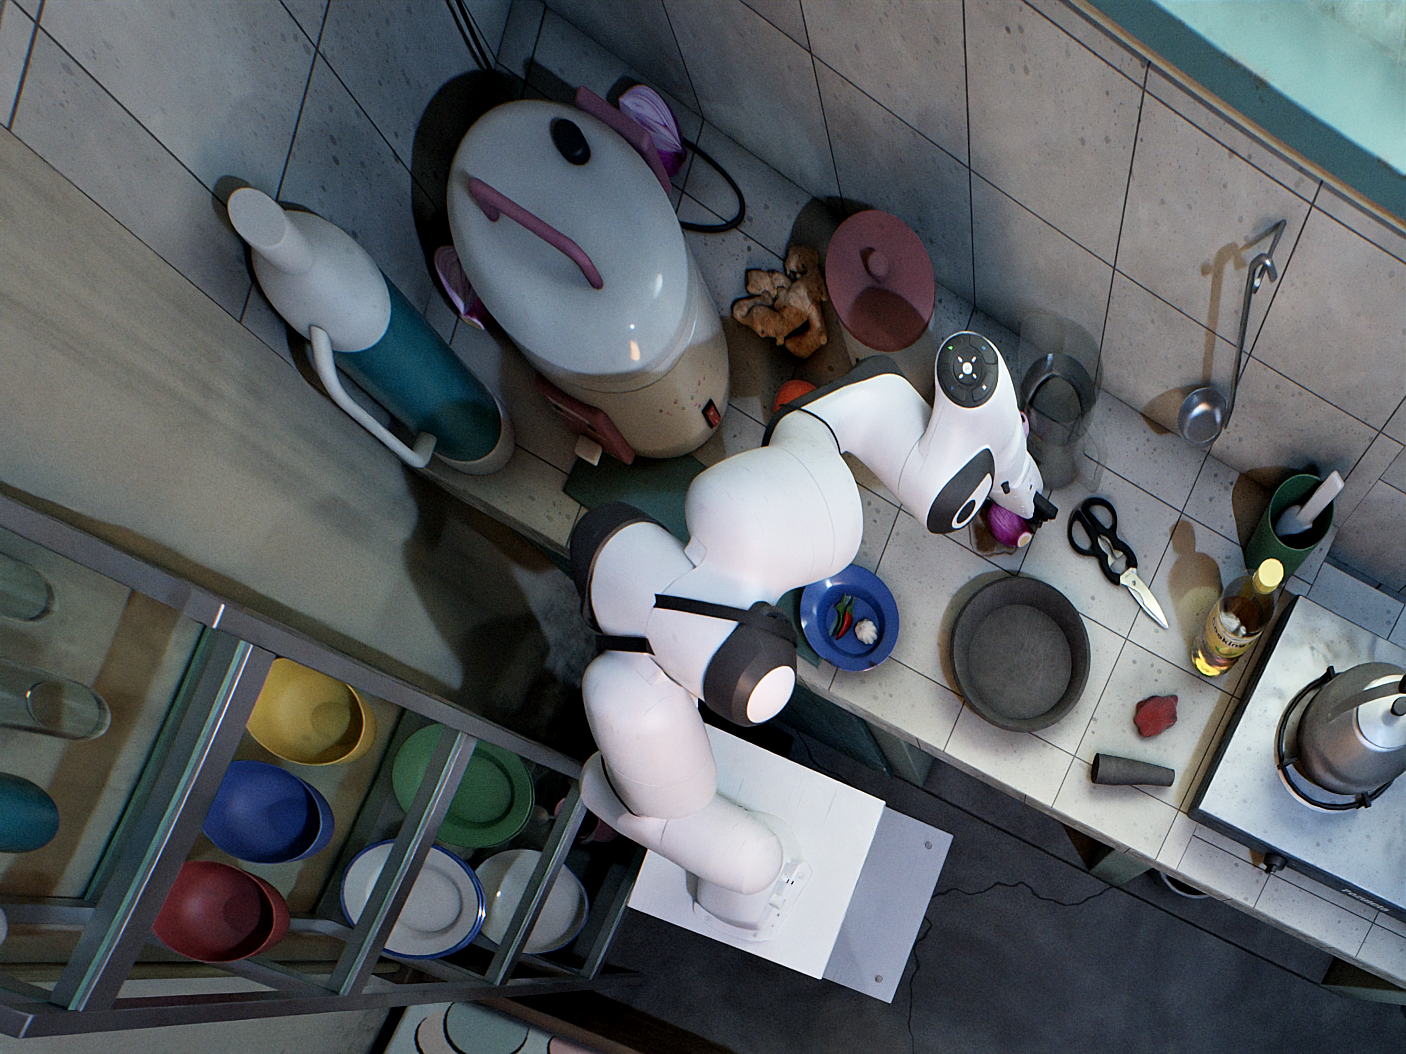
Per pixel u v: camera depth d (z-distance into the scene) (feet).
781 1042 7.155
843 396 3.208
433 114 3.975
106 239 3.198
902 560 4.407
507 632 5.393
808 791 4.812
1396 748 3.847
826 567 2.927
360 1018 5.714
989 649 4.399
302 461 3.966
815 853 4.842
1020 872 7.171
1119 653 4.516
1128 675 4.528
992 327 4.356
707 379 3.993
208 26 3.247
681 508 4.318
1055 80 3.217
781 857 3.767
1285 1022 7.439
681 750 2.987
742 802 4.794
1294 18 2.856
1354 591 4.574
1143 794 4.585
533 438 4.267
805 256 4.206
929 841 7.053
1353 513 4.394
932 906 7.144
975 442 3.307
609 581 2.704
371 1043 5.922
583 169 3.530
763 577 2.749
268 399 3.770
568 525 4.302
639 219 3.565
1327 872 4.399
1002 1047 7.286
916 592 4.423
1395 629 4.605
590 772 3.542
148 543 3.594
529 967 6.697
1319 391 3.820
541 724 6.022
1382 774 3.961
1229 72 2.887
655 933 7.016
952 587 4.433
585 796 3.591
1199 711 4.569
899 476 3.385
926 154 3.736
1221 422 4.062
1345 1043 7.491
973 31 3.222
